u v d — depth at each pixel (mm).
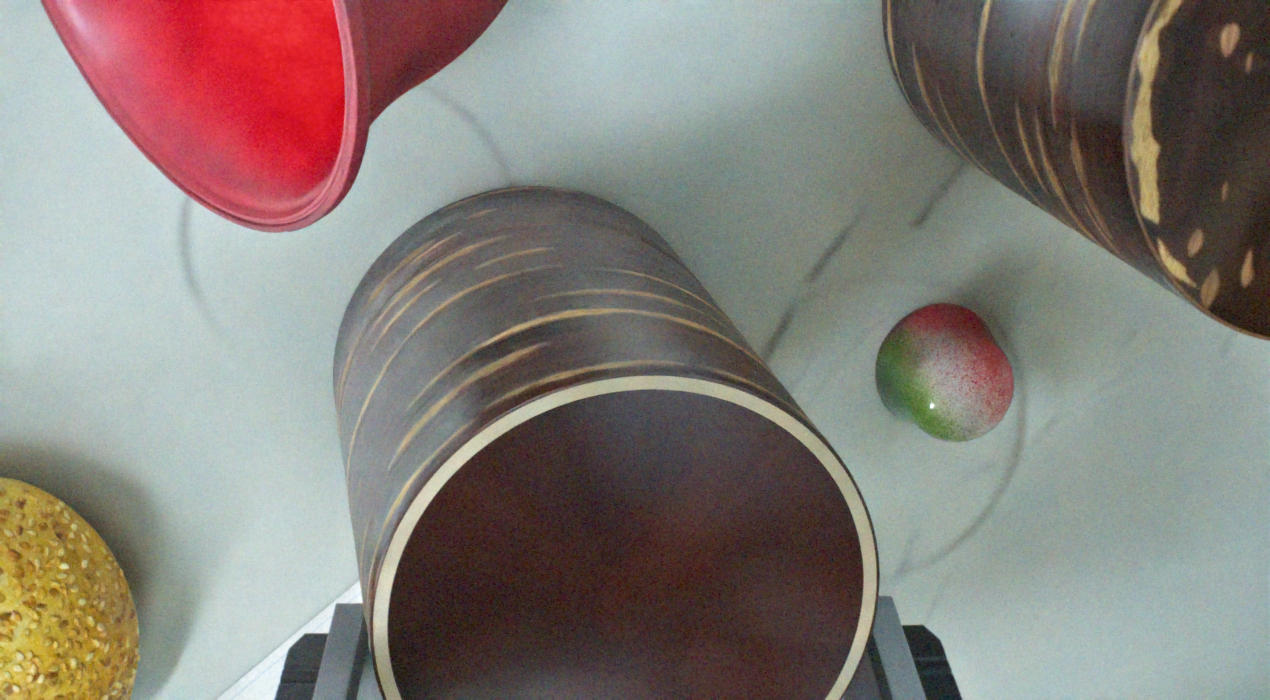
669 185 348
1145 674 412
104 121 321
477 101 335
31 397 335
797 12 341
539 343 260
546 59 335
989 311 371
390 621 250
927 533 386
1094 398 383
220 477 349
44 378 335
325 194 258
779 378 366
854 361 368
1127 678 411
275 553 356
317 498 354
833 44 345
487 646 254
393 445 265
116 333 335
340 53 304
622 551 254
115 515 347
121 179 326
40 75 316
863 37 346
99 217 327
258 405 345
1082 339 378
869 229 359
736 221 353
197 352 339
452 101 334
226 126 295
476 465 245
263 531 354
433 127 335
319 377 346
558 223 317
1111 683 410
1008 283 370
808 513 258
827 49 345
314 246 337
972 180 360
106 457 342
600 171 344
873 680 261
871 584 264
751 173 350
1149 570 402
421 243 327
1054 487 389
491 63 333
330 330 343
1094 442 387
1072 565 397
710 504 254
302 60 303
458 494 246
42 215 325
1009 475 385
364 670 264
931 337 358
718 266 355
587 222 320
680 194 349
